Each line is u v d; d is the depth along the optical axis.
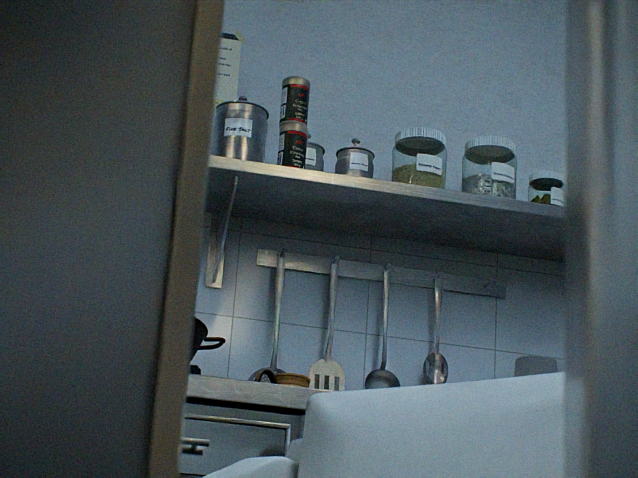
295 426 2.541
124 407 0.782
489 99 3.591
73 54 0.820
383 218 3.291
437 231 3.343
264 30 3.522
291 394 2.542
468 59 3.615
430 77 3.576
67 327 0.775
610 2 0.446
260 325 3.270
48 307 0.772
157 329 0.805
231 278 3.292
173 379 0.801
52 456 0.752
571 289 0.615
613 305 0.413
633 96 0.434
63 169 0.798
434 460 2.080
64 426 0.760
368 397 2.258
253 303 3.284
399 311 3.351
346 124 3.486
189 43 0.867
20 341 0.758
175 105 0.850
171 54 0.857
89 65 0.824
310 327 3.293
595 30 0.444
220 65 3.466
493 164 3.297
